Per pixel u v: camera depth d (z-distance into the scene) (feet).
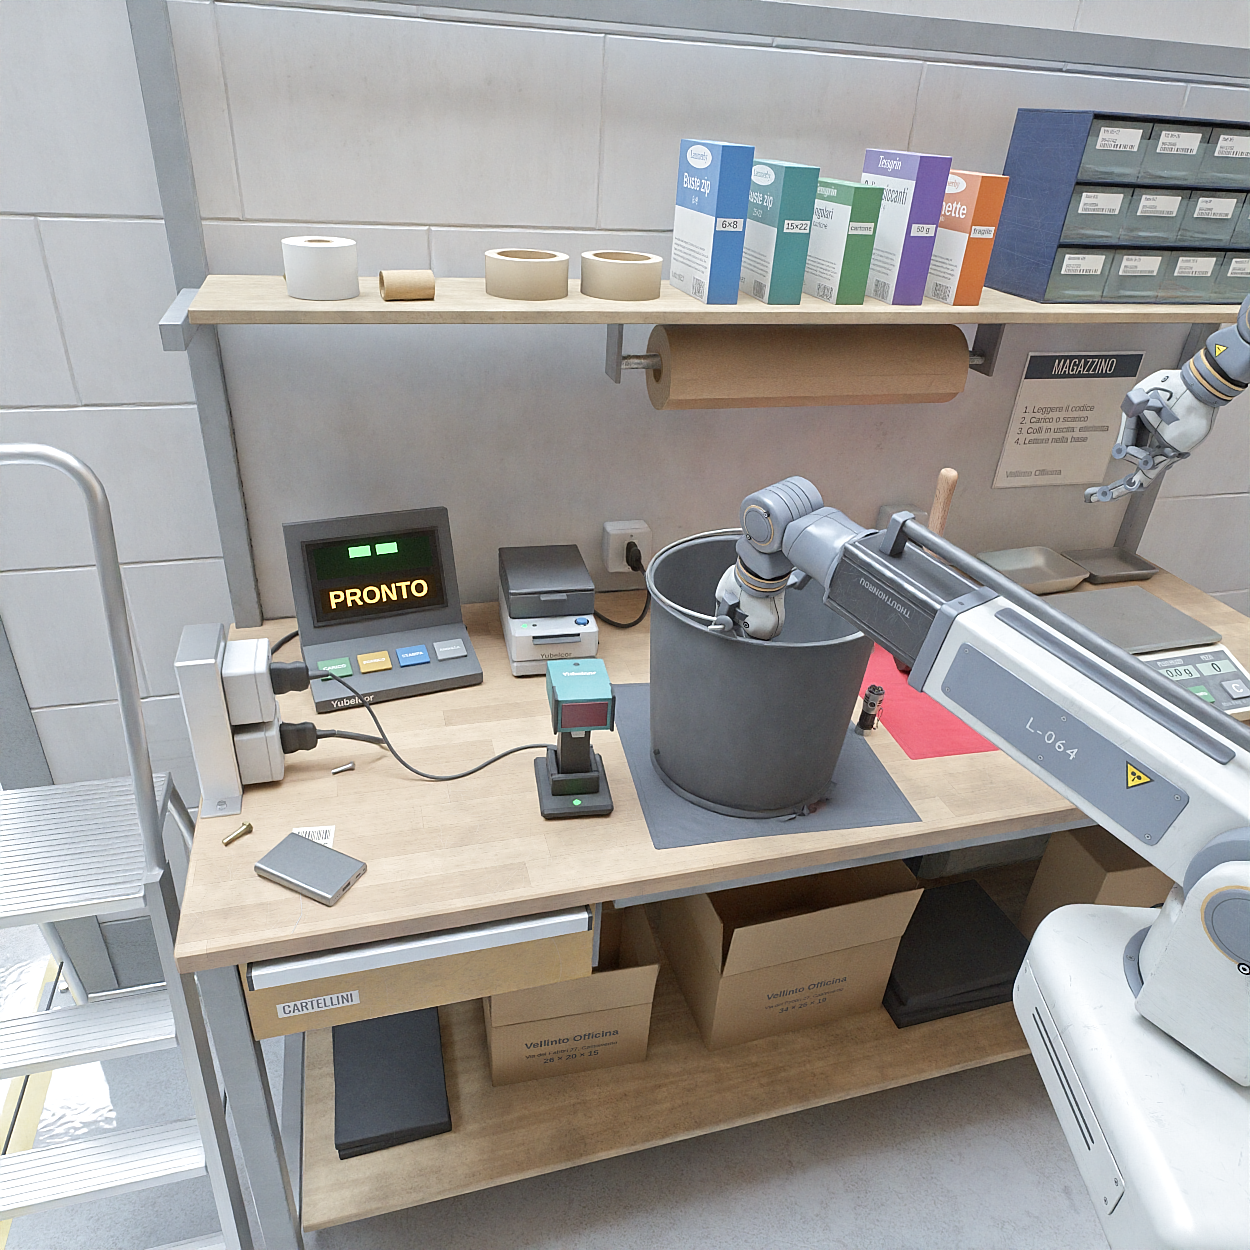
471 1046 5.104
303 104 3.925
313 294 3.606
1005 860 6.210
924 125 4.680
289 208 4.102
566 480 5.003
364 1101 4.655
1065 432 5.741
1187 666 4.623
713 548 4.040
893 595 2.627
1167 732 2.176
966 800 3.924
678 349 4.334
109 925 5.760
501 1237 5.044
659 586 3.854
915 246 4.137
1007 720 2.404
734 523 5.429
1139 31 4.740
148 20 3.508
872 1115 5.783
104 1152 4.075
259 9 3.728
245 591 4.735
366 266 4.301
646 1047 5.020
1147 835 2.181
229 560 4.631
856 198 3.954
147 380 4.290
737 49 4.274
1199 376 3.071
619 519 5.209
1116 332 5.494
